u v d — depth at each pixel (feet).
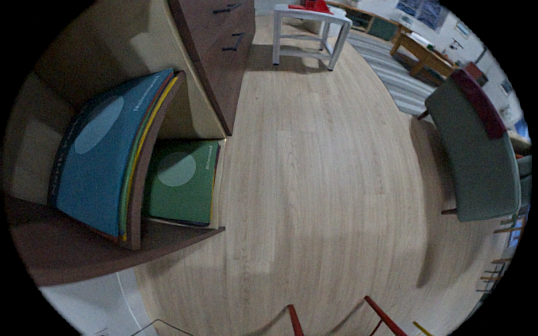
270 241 1.837
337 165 2.128
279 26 1.738
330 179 2.069
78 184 0.455
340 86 2.637
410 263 1.607
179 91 0.981
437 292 1.185
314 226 1.887
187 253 1.769
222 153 1.805
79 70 0.371
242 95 2.523
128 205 0.514
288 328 1.356
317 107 2.437
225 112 1.525
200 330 1.284
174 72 0.761
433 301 1.088
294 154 2.177
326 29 2.327
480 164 0.906
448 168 2.111
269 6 4.070
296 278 1.673
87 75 0.473
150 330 0.997
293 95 2.518
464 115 1.080
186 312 1.423
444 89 1.321
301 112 2.398
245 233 1.869
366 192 2.007
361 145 2.226
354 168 2.114
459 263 1.338
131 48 0.452
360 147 2.215
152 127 0.628
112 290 0.973
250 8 1.719
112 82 0.679
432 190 1.981
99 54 0.358
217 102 1.249
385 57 3.371
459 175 1.389
